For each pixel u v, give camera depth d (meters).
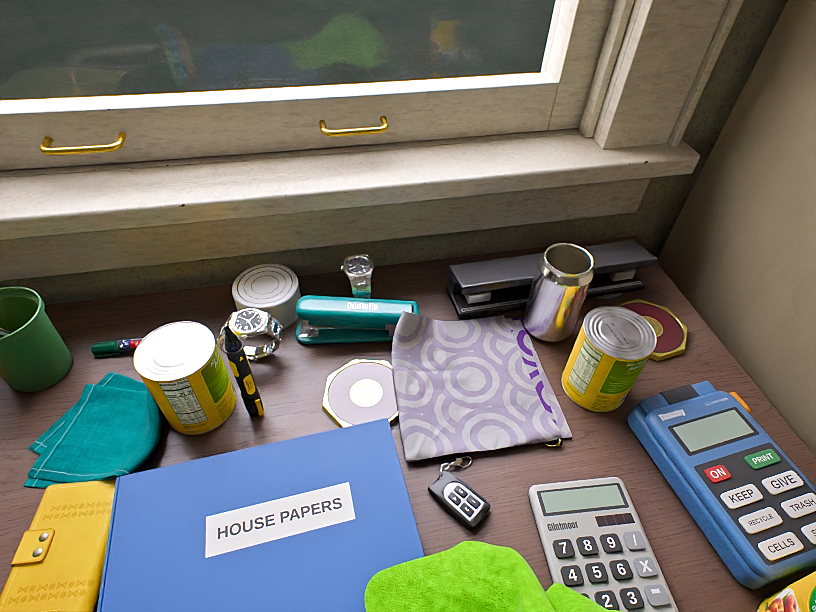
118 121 0.619
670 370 0.650
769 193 0.660
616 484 0.529
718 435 0.536
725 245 0.740
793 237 0.635
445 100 0.685
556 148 0.720
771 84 0.639
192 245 0.696
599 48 0.679
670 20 0.611
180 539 0.450
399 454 0.559
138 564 0.435
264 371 0.629
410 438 0.558
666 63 0.649
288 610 0.415
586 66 0.693
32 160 0.632
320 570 0.436
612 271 0.698
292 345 0.658
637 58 0.636
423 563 0.438
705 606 0.468
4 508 0.509
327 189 0.634
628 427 0.591
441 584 0.422
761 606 0.465
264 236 0.710
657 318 0.700
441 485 0.525
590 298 0.734
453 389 0.614
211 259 0.741
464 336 0.671
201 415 0.547
